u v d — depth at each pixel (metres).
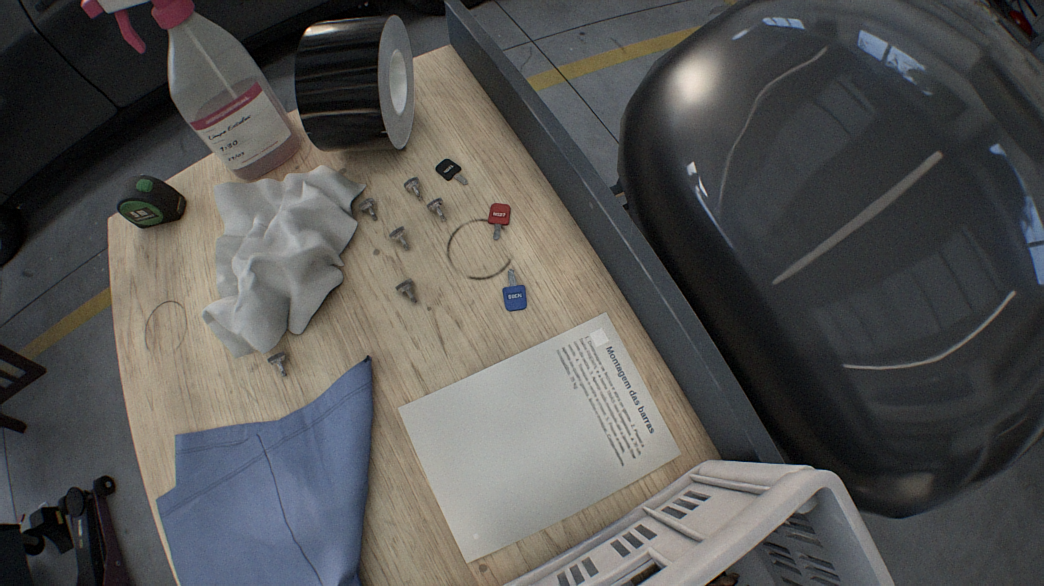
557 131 0.384
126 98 1.282
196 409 0.354
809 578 0.234
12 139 1.020
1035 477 1.057
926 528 1.042
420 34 1.793
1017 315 0.258
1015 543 0.967
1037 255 0.266
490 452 0.350
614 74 1.704
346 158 0.456
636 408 0.364
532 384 0.370
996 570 0.940
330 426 0.346
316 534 0.299
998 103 0.332
